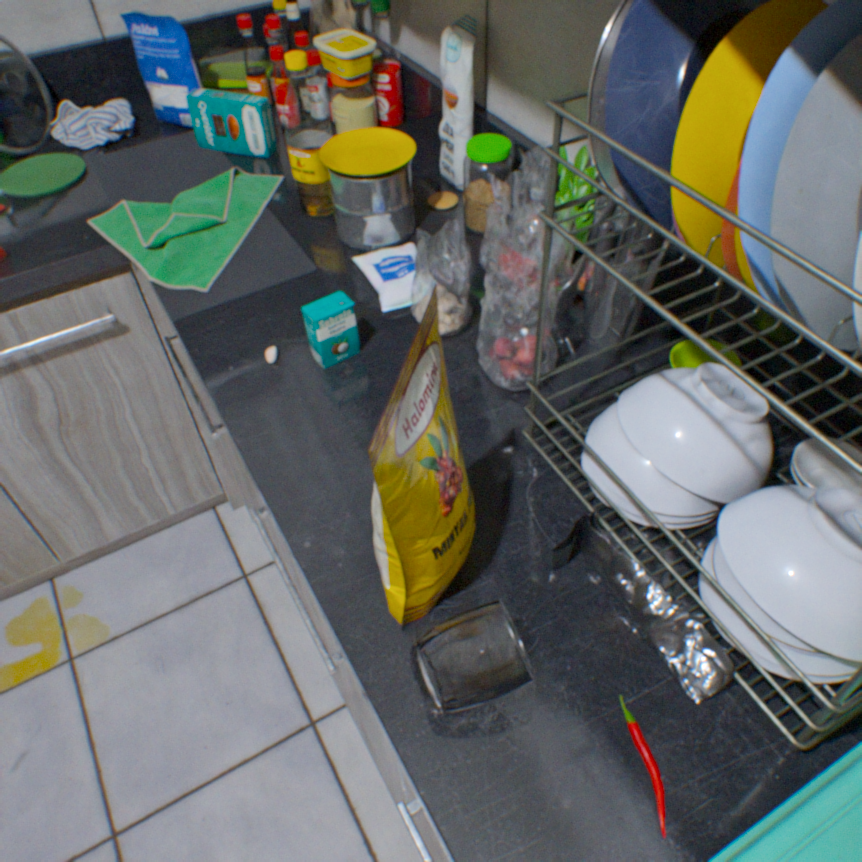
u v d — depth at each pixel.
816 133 0.460
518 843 0.597
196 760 1.424
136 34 1.424
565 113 0.572
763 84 0.531
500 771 0.636
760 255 0.502
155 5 1.587
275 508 0.839
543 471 0.862
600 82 0.593
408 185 1.146
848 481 0.791
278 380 0.986
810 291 0.501
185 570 1.721
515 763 0.640
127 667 1.560
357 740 1.439
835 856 0.545
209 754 1.431
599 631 0.722
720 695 0.674
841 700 0.557
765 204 0.487
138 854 1.316
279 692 1.511
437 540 0.655
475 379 0.974
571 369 0.980
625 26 0.554
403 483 0.575
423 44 1.371
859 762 0.592
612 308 1.017
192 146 1.456
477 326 1.048
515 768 0.637
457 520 0.677
